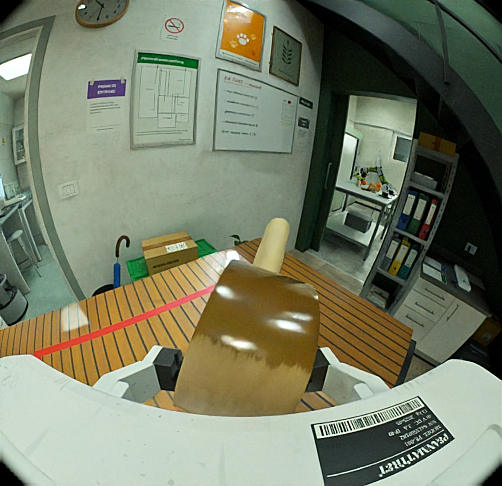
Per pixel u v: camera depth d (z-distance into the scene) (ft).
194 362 0.207
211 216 4.796
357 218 9.103
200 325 0.228
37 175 1.722
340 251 8.738
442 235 3.978
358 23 1.938
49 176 1.921
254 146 4.696
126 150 2.765
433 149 2.931
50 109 1.433
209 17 2.169
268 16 2.797
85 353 1.259
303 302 0.284
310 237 8.254
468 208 3.153
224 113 3.700
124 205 3.176
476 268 3.156
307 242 8.245
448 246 3.878
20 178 5.462
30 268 4.970
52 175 1.958
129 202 3.226
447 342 2.884
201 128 3.567
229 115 3.803
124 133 2.594
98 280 3.270
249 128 4.329
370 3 2.214
